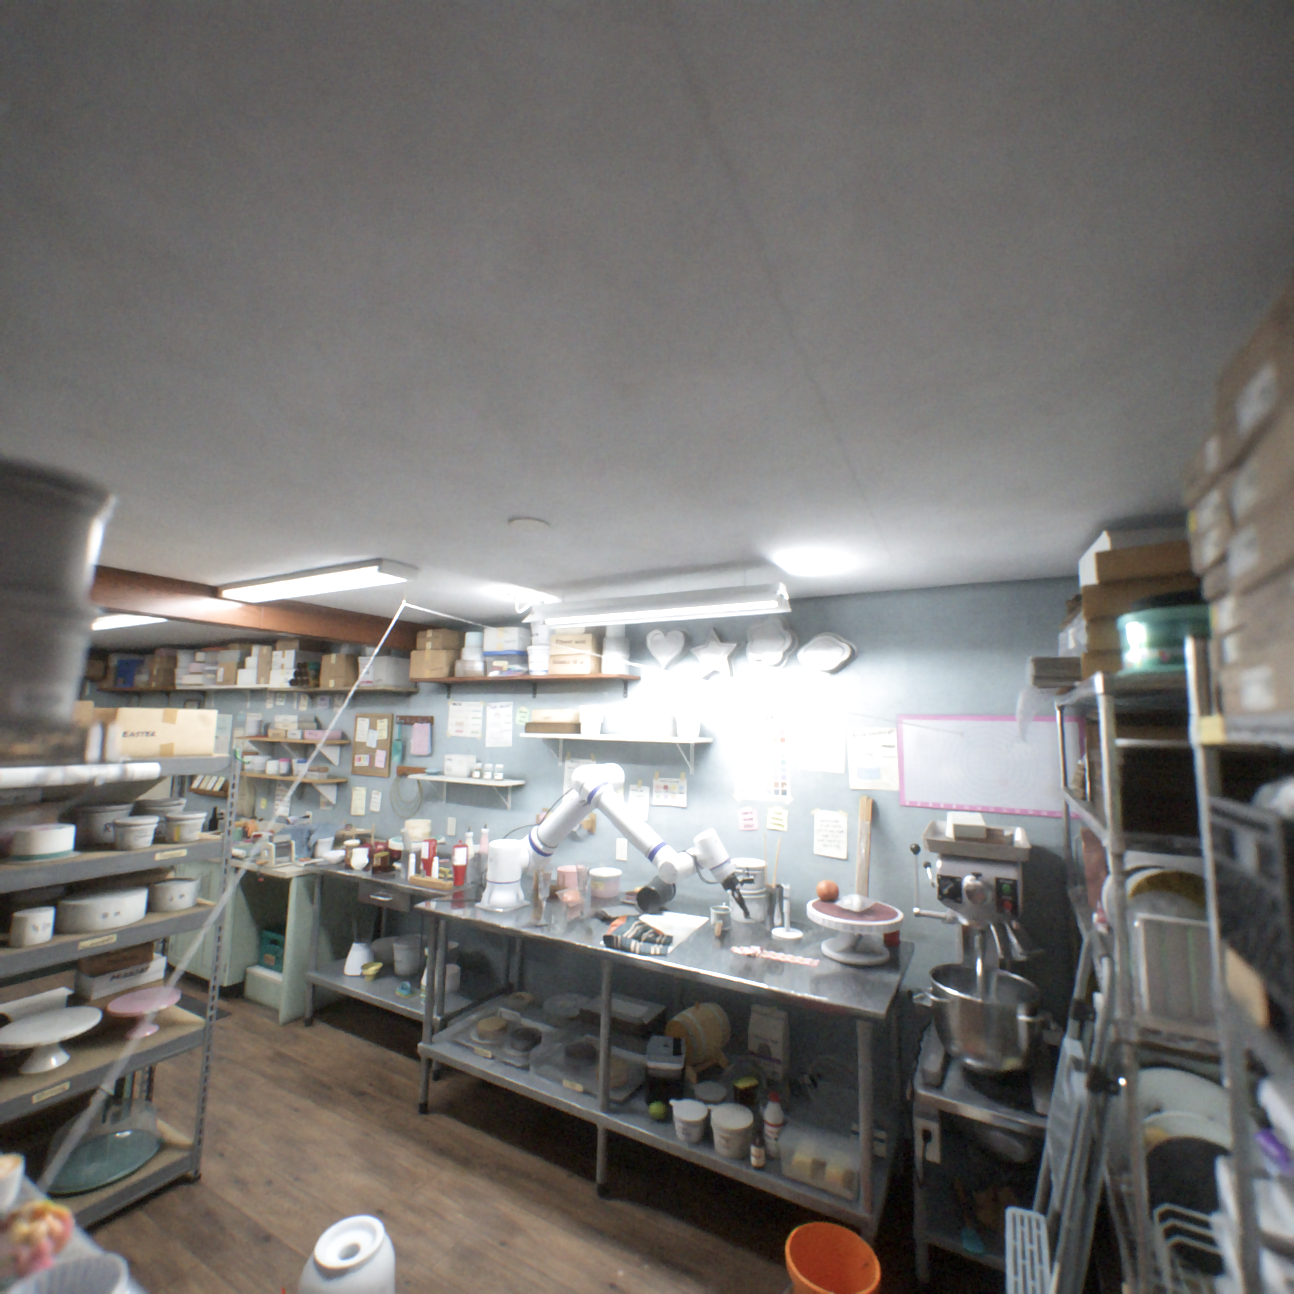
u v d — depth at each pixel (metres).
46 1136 2.445
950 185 0.730
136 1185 2.280
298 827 4.294
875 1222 1.928
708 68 0.605
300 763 4.678
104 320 1.011
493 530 2.090
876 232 0.801
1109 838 1.343
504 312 0.972
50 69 0.618
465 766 3.906
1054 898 2.467
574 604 2.920
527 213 0.782
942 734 2.723
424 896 3.266
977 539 2.086
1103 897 1.769
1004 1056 2.006
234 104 0.649
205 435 1.421
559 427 1.349
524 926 2.710
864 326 0.989
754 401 1.225
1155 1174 1.397
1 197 0.773
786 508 1.824
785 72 0.607
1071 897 2.237
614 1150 2.664
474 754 4.050
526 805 3.796
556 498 1.779
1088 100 0.628
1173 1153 1.392
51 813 0.698
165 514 1.989
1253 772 1.310
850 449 1.429
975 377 1.127
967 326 0.984
